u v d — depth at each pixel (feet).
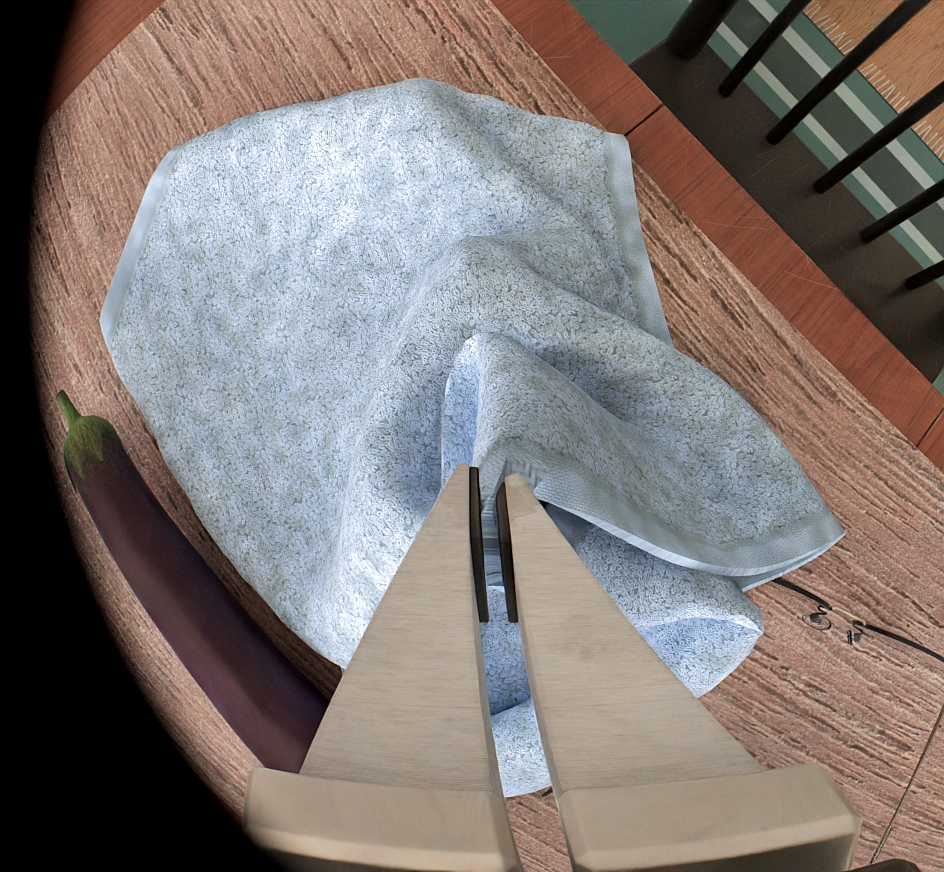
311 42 0.846
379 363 0.780
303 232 0.782
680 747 0.245
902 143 4.492
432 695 0.232
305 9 0.845
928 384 1.244
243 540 0.628
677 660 0.692
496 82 0.993
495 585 0.442
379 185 0.817
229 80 0.764
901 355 1.232
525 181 0.906
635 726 0.252
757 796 0.212
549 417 0.549
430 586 0.311
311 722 0.557
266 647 0.578
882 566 1.121
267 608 0.654
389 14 0.920
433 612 0.290
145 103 0.675
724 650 0.701
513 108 0.964
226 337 0.697
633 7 3.816
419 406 0.673
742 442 0.842
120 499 0.488
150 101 0.681
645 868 0.171
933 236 4.440
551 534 0.401
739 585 0.842
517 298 0.758
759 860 0.190
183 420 0.616
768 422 1.090
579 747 0.230
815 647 1.033
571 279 0.894
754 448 0.840
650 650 0.309
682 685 0.287
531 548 0.379
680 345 1.052
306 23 0.844
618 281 1.014
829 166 4.199
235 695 0.502
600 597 0.346
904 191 4.414
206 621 0.519
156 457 0.612
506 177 0.888
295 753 0.518
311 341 0.766
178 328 0.647
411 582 0.309
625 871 0.168
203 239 0.694
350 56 0.878
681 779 0.226
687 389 0.850
